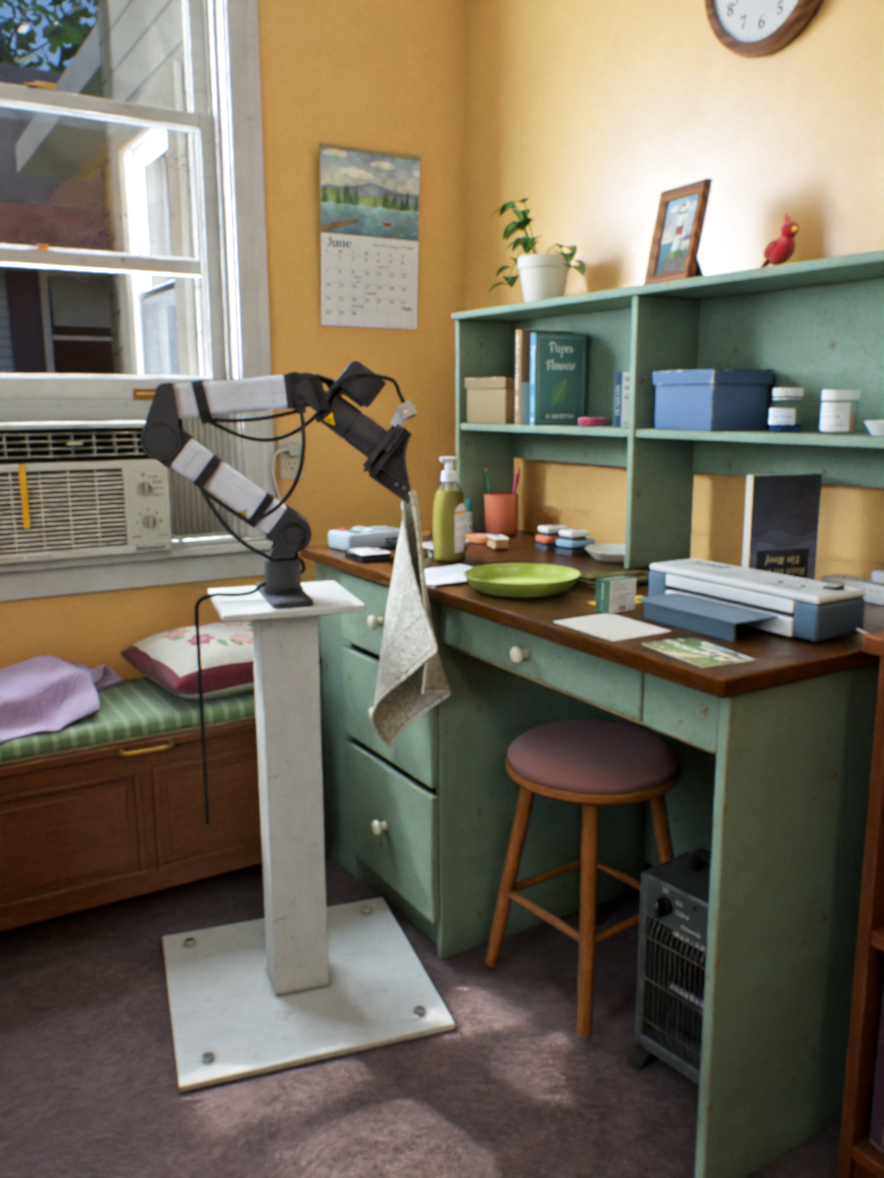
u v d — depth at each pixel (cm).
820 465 169.8
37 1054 164.0
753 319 178.9
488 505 239.0
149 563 231.1
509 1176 137.9
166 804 199.6
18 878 185.9
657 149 200.0
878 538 165.8
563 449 230.4
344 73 238.7
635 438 186.5
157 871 200.9
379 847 206.1
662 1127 147.0
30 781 184.6
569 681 146.5
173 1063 161.6
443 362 266.3
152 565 231.5
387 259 251.1
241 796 207.9
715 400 169.8
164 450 157.3
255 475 241.7
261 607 161.0
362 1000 176.4
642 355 184.1
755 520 165.6
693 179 192.6
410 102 249.0
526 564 180.4
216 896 216.0
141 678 223.3
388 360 257.4
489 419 229.8
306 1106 151.7
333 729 225.7
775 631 136.9
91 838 192.1
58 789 187.0
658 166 200.3
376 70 242.9
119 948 195.6
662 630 139.8
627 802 161.7
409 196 250.6
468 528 233.7
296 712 169.3
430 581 176.9
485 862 193.1
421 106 250.8
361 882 222.1
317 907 177.2
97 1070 160.0
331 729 226.7
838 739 132.5
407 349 259.9
